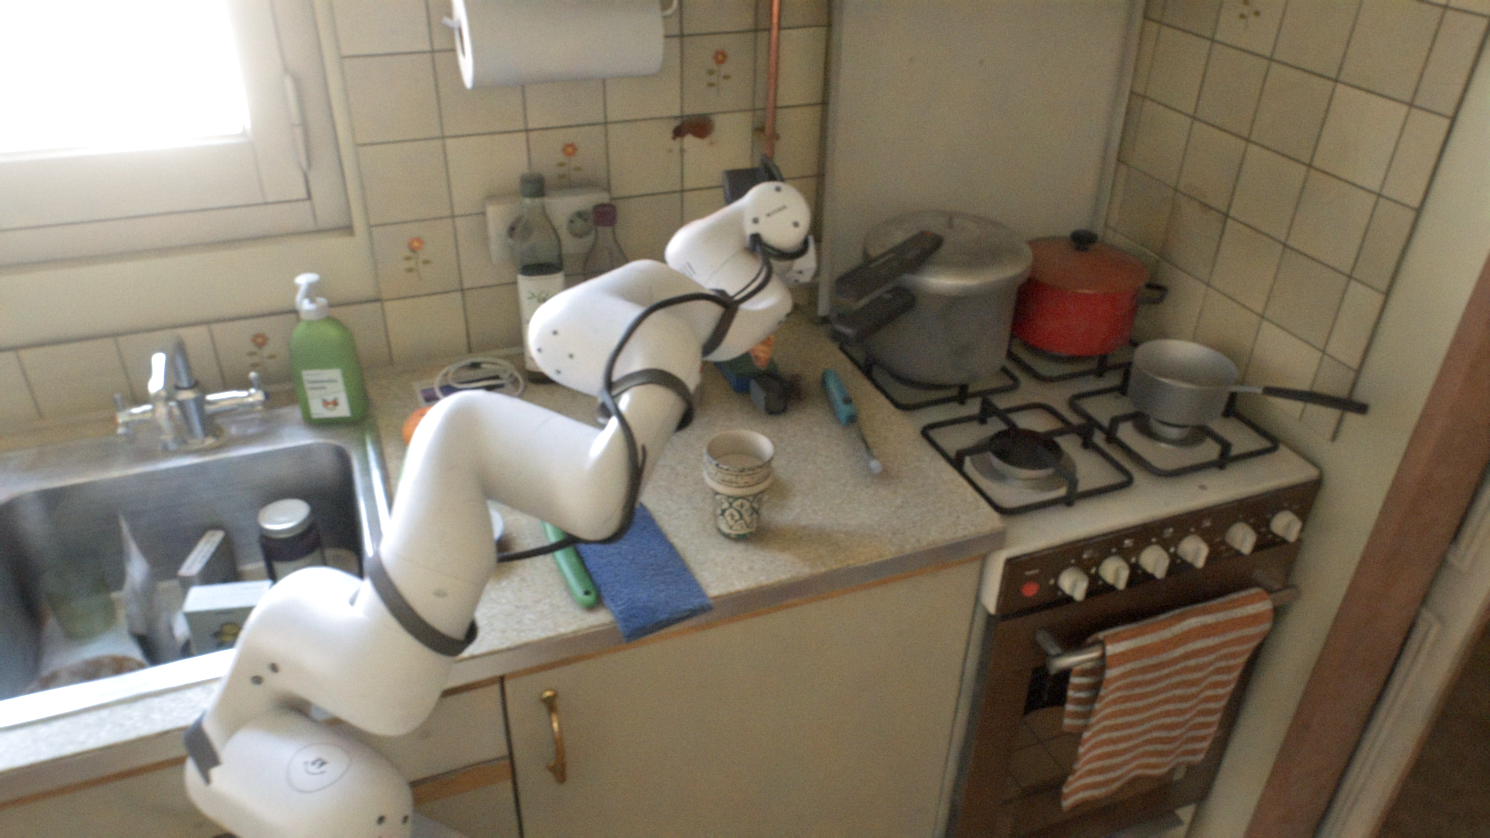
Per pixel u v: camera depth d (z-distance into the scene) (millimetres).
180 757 1037
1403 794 2075
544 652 1104
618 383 858
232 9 1276
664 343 866
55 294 1337
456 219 1464
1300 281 1443
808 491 1320
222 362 1444
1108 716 1416
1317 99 1370
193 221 1382
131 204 1341
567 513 833
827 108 1586
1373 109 1301
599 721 1231
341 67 1327
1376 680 1577
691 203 1581
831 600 1273
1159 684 1412
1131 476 1410
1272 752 1656
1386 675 1581
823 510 1288
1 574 1237
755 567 1197
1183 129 1589
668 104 1492
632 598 1132
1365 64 1300
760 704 1320
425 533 792
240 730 807
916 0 1502
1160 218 1664
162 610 1264
